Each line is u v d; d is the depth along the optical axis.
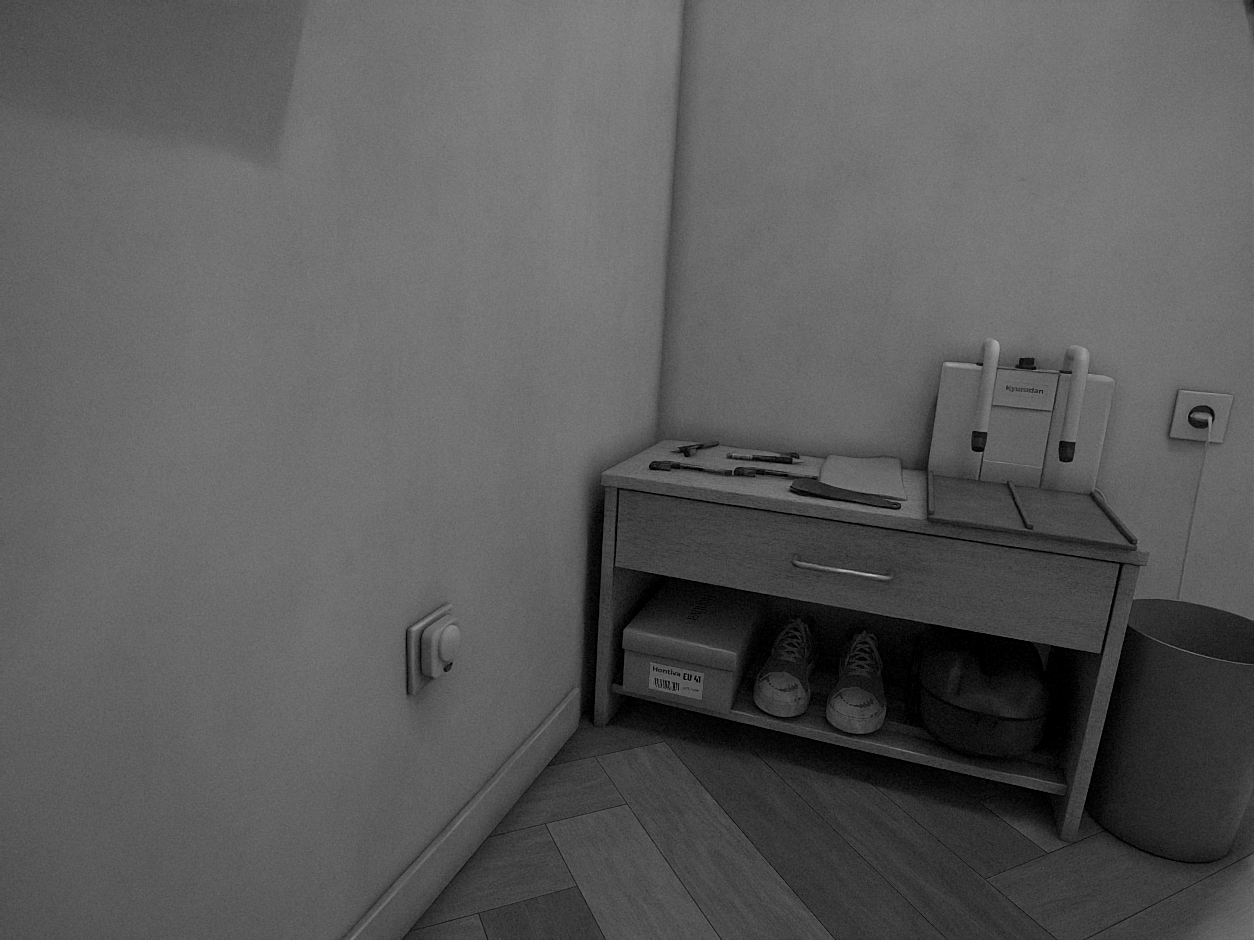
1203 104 1.193
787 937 0.952
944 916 0.995
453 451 0.905
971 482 1.329
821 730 1.277
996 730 1.154
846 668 1.352
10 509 0.450
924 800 1.234
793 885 1.040
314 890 0.764
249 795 0.666
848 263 1.431
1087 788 1.121
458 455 0.916
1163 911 1.011
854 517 1.155
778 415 1.533
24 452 0.454
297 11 0.600
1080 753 1.115
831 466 1.399
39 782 0.486
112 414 0.505
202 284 0.557
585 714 1.435
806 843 1.123
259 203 0.595
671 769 1.284
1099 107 1.244
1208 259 1.233
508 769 1.132
